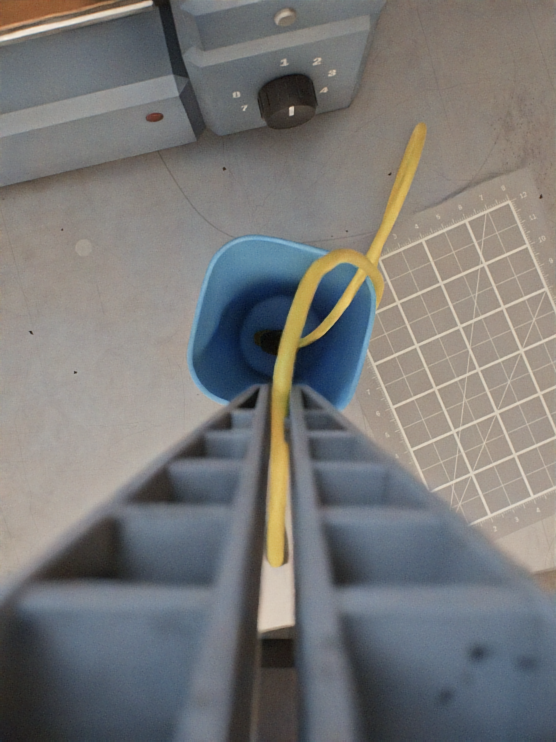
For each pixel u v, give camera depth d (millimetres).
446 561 51
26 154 255
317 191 296
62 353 301
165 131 263
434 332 295
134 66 226
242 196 297
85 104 229
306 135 295
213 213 297
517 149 294
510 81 293
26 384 302
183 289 299
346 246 294
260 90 240
